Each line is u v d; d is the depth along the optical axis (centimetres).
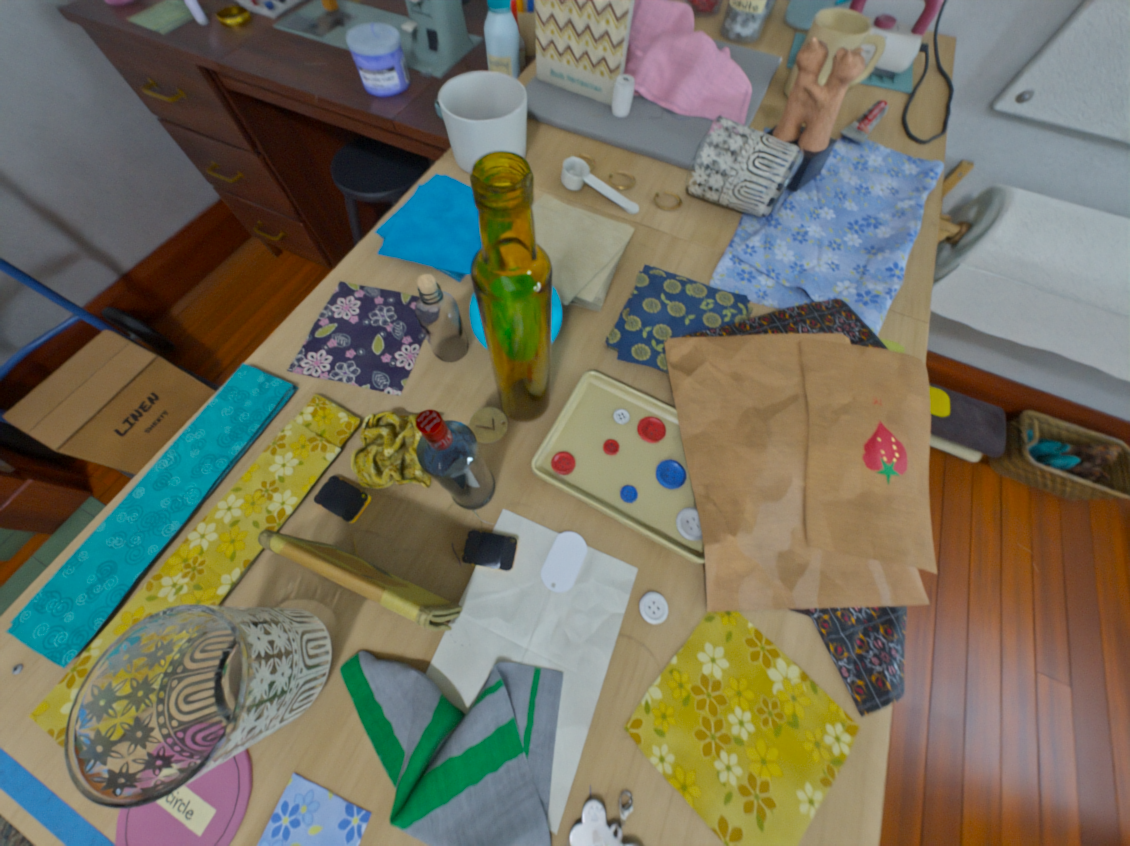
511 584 32.8
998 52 72.7
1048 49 68.2
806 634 31.6
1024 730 99.0
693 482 34.5
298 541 27.4
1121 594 112.5
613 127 57.5
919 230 51.1
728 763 28.0
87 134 115.2
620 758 28.2
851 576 33.1
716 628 31.6
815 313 42.5
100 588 31.5
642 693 29.8
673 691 29.8
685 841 26.4
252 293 153.9
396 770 27.6
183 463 35.9
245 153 108.0
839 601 32.3
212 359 141.1
